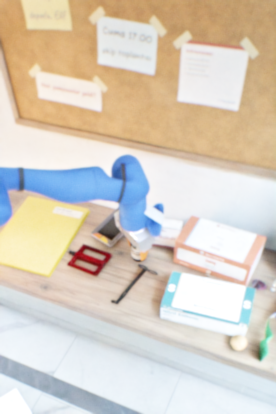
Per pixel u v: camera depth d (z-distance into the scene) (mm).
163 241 1258
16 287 1254
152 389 2038
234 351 1053
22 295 2212
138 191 872
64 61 1065
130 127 1129
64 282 1226
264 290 1160
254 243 1144
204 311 1052
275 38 829
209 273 1151
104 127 1166
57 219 1379
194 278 1118
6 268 1275
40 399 2046
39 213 1403
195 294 1086
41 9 987
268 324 1024
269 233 1209
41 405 2027
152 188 1270
